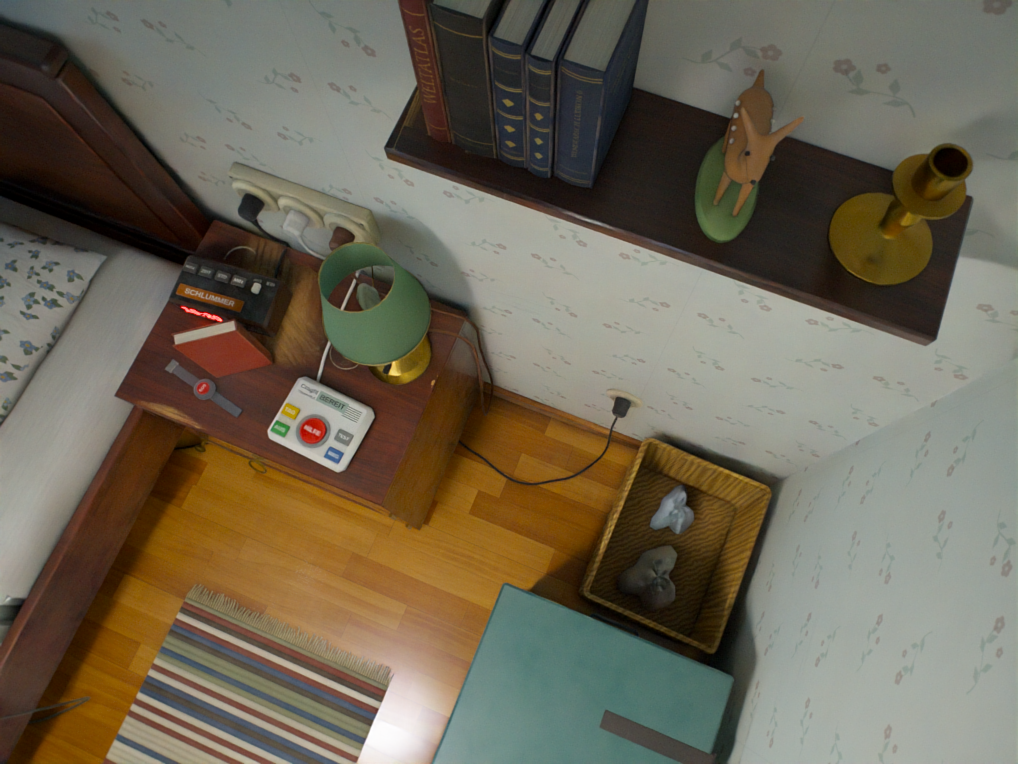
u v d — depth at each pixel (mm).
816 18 562
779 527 1608
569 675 1329
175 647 1828
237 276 1393
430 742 1763
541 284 1225
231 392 1404
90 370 1491
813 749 1029
